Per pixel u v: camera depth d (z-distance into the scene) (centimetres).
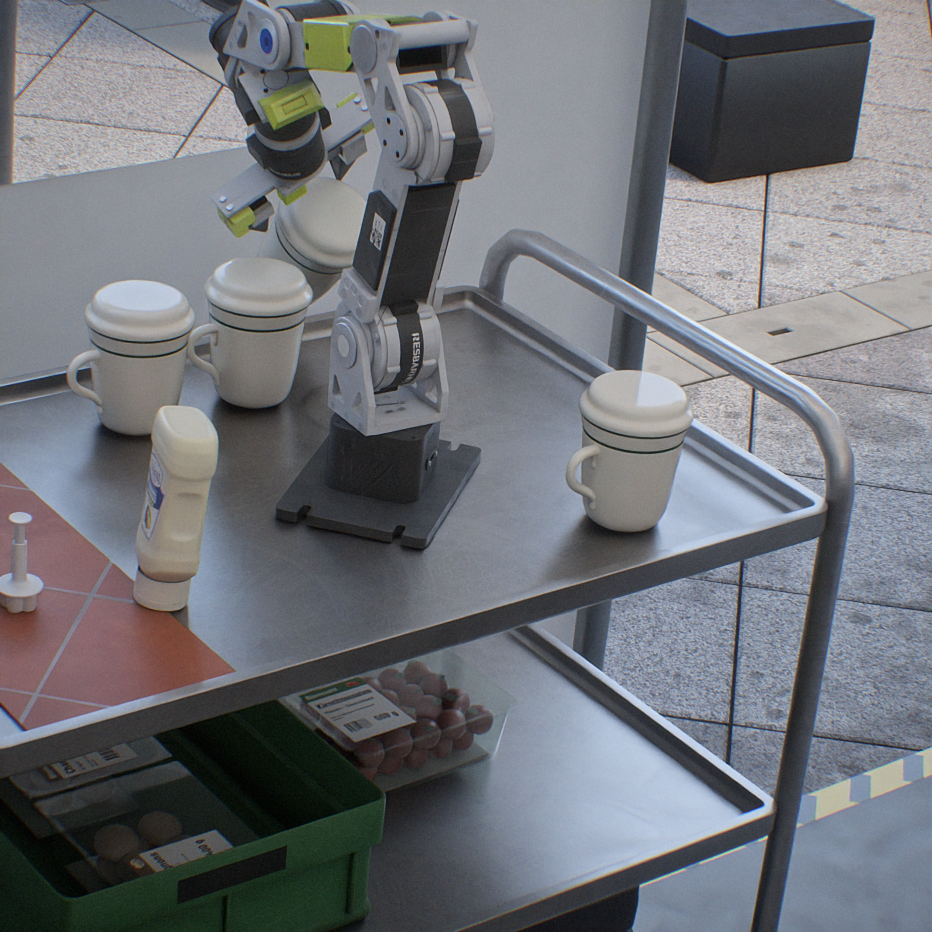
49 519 212.3
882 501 428.2
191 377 239.0
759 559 406.6
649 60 272.2
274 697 193.6
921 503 428.8
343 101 235.2
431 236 211.5
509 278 276.9
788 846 240.2
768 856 241.0
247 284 228.2
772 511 225.8
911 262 523.8
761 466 229.7
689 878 328.7
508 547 215.8
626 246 281.2
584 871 228.6
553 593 207.0
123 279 249.1
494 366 247.1
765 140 556.1
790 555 408.7
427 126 201.5
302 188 232.1
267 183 231.5
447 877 226.0
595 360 246.4
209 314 231.6
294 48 216.3
